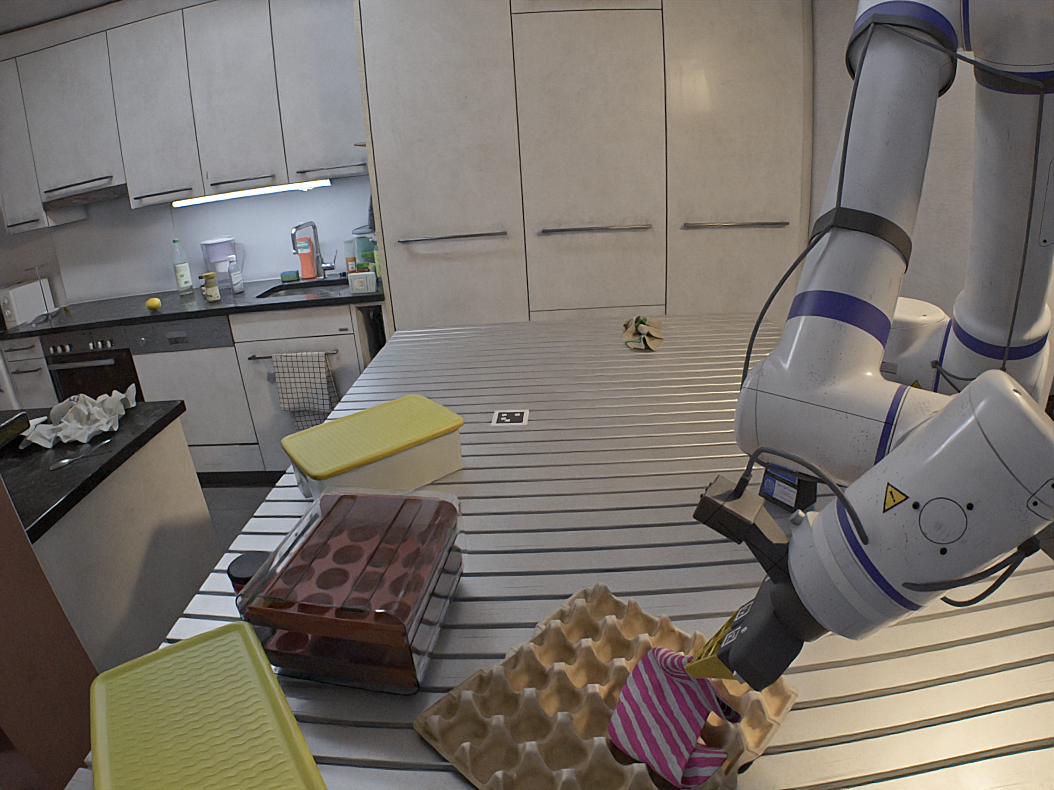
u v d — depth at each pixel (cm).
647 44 193.2
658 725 51.6
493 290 228.2
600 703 57.0
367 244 255.7
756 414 50.1
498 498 101.3
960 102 120.5
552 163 210.0
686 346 170.3
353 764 54.3
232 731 46.1
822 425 46.1
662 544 85.7
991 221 65.7
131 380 243.9
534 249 222.1
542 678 62.6
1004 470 27.3
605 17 189.9
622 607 72.2
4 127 219.3
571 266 224.5
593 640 68.0
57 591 86.1
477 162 210.0
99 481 99.7
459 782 51.5
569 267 224.6
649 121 203.7
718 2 186.4
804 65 195.4
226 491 264.5
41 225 238.2
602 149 207.8
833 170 55.0
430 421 107.2
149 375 242.6
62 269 280.3
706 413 126.4
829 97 187.7
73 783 48.0
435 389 149.8
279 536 92.1
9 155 224.5
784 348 51.4
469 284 227.4
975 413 29.5
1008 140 57.0
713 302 229.1
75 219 259.6
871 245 48.8
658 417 126.2
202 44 211.0
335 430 105.8
